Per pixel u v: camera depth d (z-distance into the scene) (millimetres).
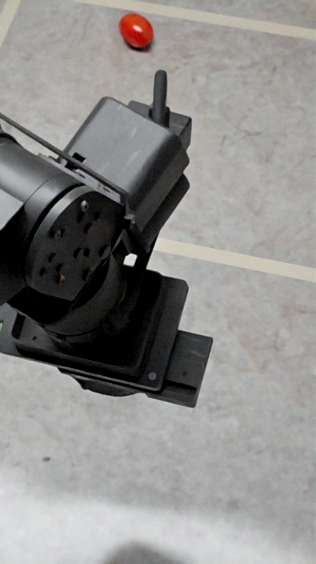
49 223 626
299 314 1163
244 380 1128
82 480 1082
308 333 1152
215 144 1271
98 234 675
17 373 1139
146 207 719
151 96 1306
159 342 807
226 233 1213
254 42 1342
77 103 1305
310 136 1272
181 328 1159
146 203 717
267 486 1074
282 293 1175
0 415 1117
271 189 1239
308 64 1323
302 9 1365
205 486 1076
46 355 813
